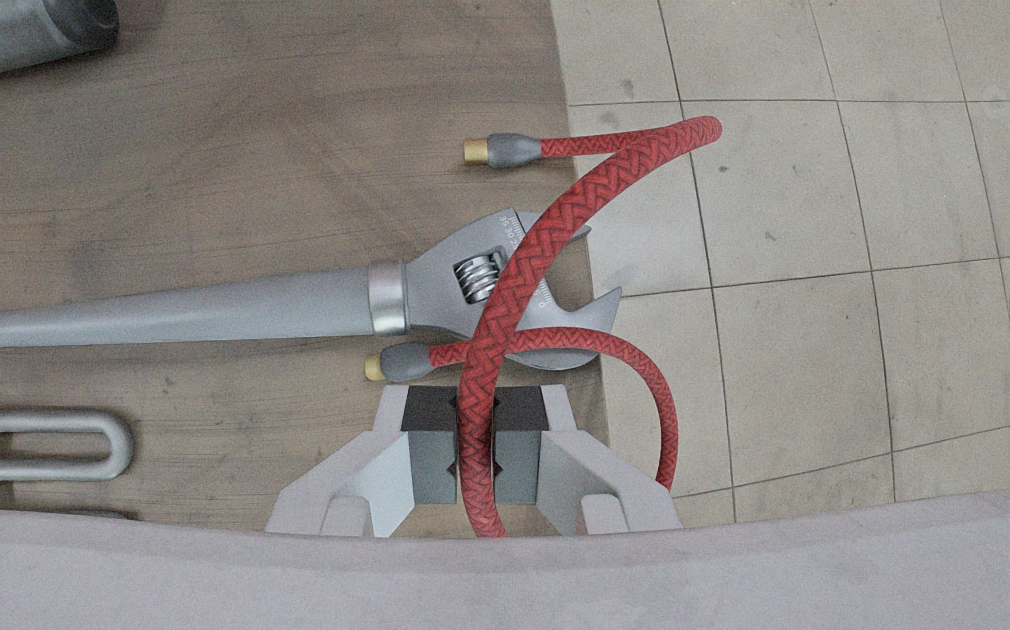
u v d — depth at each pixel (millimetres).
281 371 180
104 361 178
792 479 974
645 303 997
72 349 178
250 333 158
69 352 178
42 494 172
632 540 57
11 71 187
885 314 1010
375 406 180
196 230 184
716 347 994
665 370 986
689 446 975
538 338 161
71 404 176
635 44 1046
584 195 89
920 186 1041
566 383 182
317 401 179
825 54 1063
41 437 174
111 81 188
